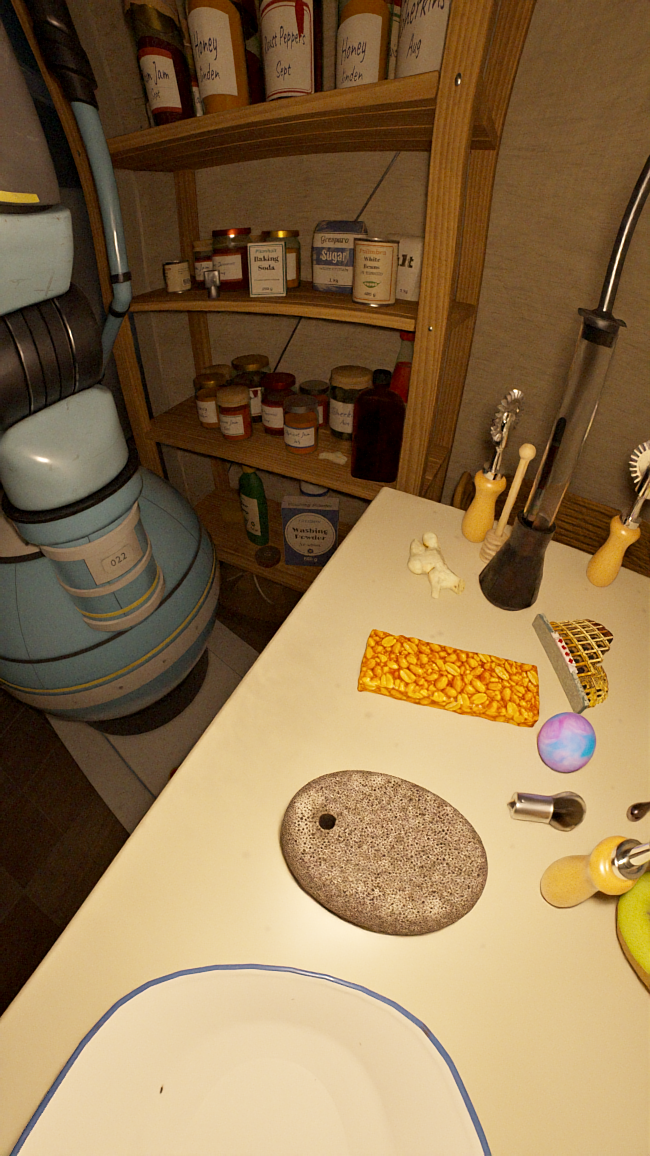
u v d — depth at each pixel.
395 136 0.471
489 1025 0.136
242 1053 0.125
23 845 0.845
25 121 0.204
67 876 0.814
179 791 0.221
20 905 0.738
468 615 0.315
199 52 0.403
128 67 0.648
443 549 0.366
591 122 0.455
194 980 0.124
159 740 0.886
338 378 0.833
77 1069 0.102
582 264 0.582
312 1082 0.121
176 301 0.690
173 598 0.673
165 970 0.152
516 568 0.287
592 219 0.521
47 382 0.346
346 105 0.370
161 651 0.675
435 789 0.225
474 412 0.901
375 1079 0.116
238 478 1.395
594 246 0.549
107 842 0.892
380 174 0.622
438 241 0.456
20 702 1.143
